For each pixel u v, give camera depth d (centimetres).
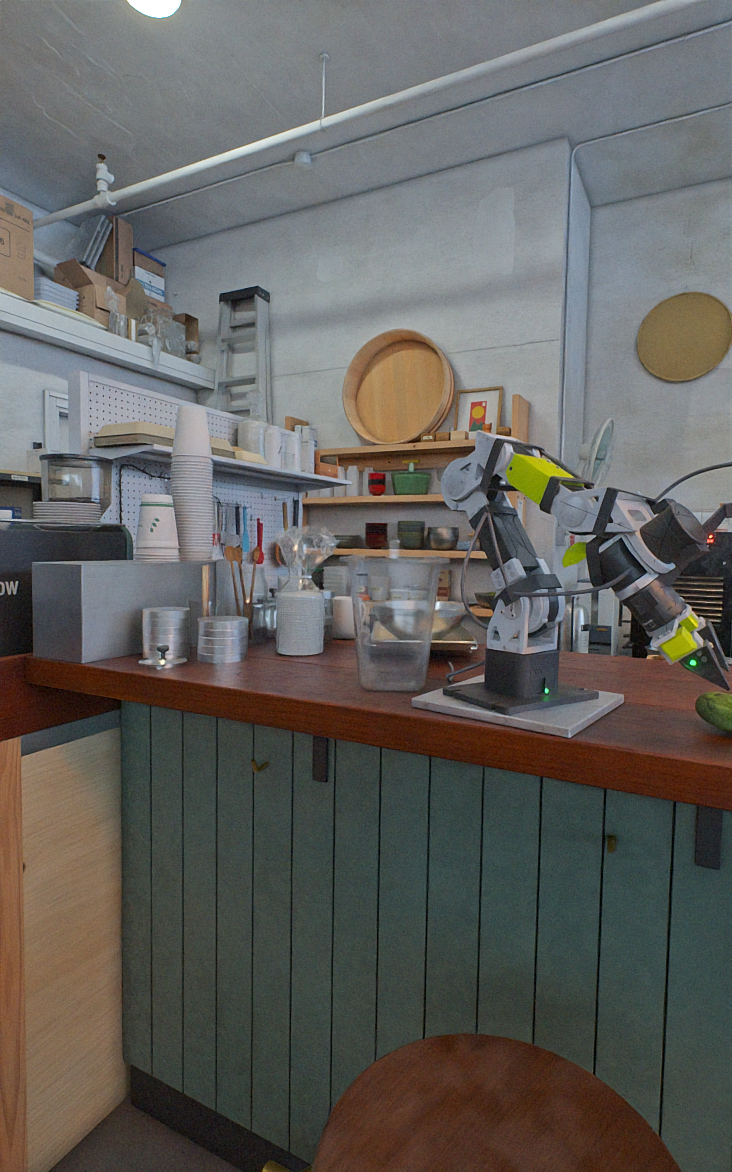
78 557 142.8
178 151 372.8
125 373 426.2
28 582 132.5
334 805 115.1
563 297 363.0
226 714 97.1
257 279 455.2
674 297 404.1
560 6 268.5
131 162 384.4
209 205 431.9
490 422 376.3
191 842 131.6
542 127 346.3
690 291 399.3
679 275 405.4
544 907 97.7
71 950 131.6
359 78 312.0
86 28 284.0
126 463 221.7
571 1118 58.5
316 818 116.7
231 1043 128.9
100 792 136.4
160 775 135.0
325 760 114.3
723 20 274.3
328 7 270.9
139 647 124.7
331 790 114.9
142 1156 132.4
